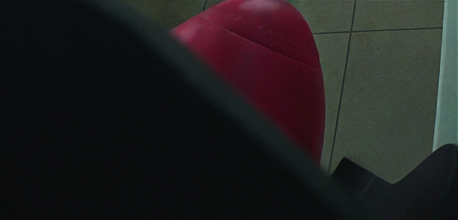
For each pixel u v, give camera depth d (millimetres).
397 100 1182
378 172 1135
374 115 1187
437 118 325
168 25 1495
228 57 107
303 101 110
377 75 1222
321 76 117
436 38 1206
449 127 320
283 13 113
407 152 1129
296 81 110
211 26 111
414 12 1251
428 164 65
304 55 112
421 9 1247
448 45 340
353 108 1211
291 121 108
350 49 1272
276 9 113
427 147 1118
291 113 108
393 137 1153
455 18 345
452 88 328
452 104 324
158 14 1525
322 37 1311
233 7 114
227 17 112
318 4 1352
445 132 319
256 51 108
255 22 111
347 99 1225
